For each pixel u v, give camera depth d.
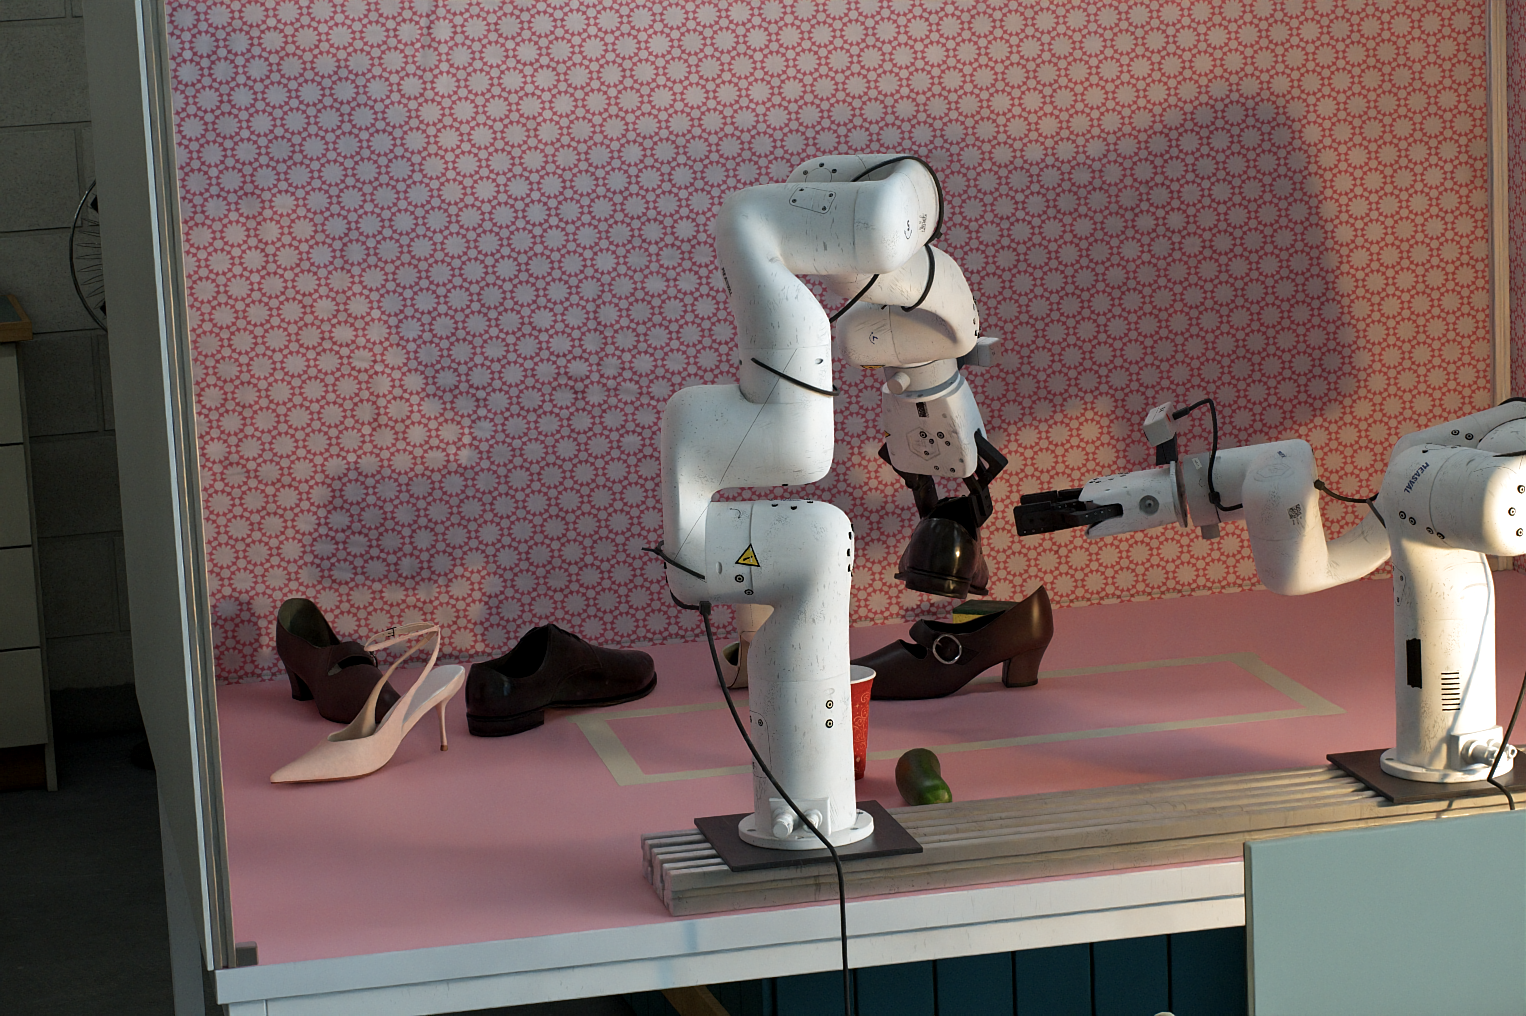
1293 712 4.166
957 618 4.611
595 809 3.903
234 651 4.543
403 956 3.452
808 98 4.577
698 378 4.605
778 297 3.485
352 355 4.514
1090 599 4.755
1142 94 4.662
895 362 3.878
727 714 4.281
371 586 4.564
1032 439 4.705
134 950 6.243
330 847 3.807
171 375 3.323
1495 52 4.727
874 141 4.602
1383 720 4.112
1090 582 4.751
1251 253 4.725
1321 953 1.420
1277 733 4.079
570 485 4.594
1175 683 4.326
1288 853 1.410
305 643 4.409
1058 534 4.732
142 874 6.693
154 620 3.874
